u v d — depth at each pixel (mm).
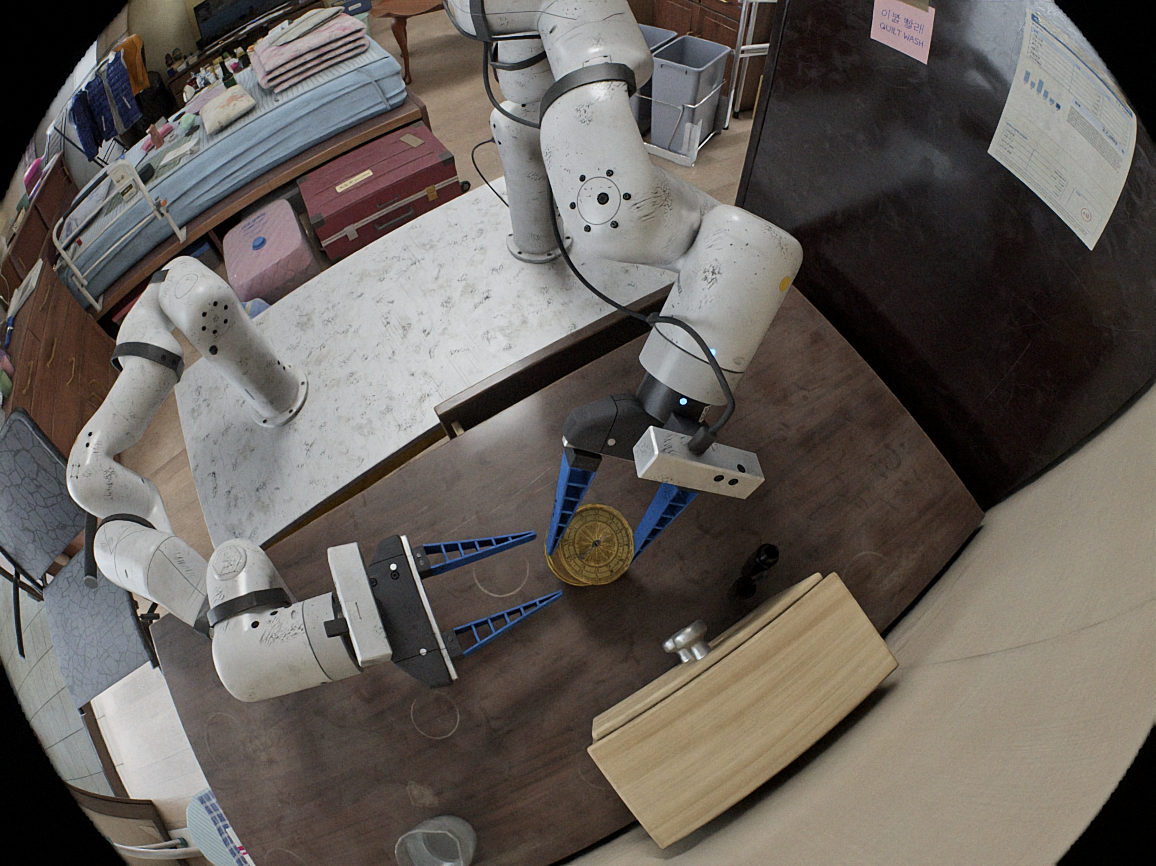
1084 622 182
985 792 141
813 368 647
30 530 682
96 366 1428
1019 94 281
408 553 449
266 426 796
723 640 416
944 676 299
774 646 364
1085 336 355
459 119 2279
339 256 1821
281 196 1857
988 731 188
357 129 1854
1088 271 318
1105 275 297
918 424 671
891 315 625
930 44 336
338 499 778
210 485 756
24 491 633
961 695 252
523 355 856
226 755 428
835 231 636
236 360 657
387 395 827
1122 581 167
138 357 515
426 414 811
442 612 521
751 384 637
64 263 1267
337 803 420
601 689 488
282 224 1685
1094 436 392
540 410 623
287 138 1698
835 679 350
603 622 518
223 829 796
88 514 710
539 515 568
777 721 339
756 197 738
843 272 666
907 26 343
